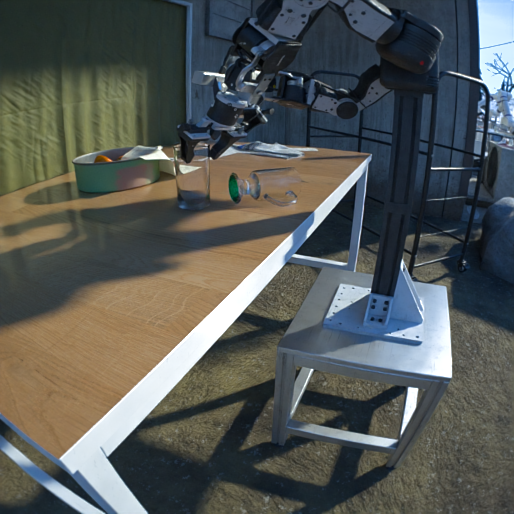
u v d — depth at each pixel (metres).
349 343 0.834
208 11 1.738
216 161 1.243
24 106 0.920
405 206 0.776
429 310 0.951
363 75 0.828
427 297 1.015
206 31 1.803
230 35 2.034
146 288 0.459
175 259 0.538
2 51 0.754
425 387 0.734
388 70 0.624
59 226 0.668
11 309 0.393
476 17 2.146
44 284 0.457
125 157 1.028
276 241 0.603
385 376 0.760
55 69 0.977
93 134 1.243
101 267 0.510
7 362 0.304
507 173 3.101
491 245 2.072
